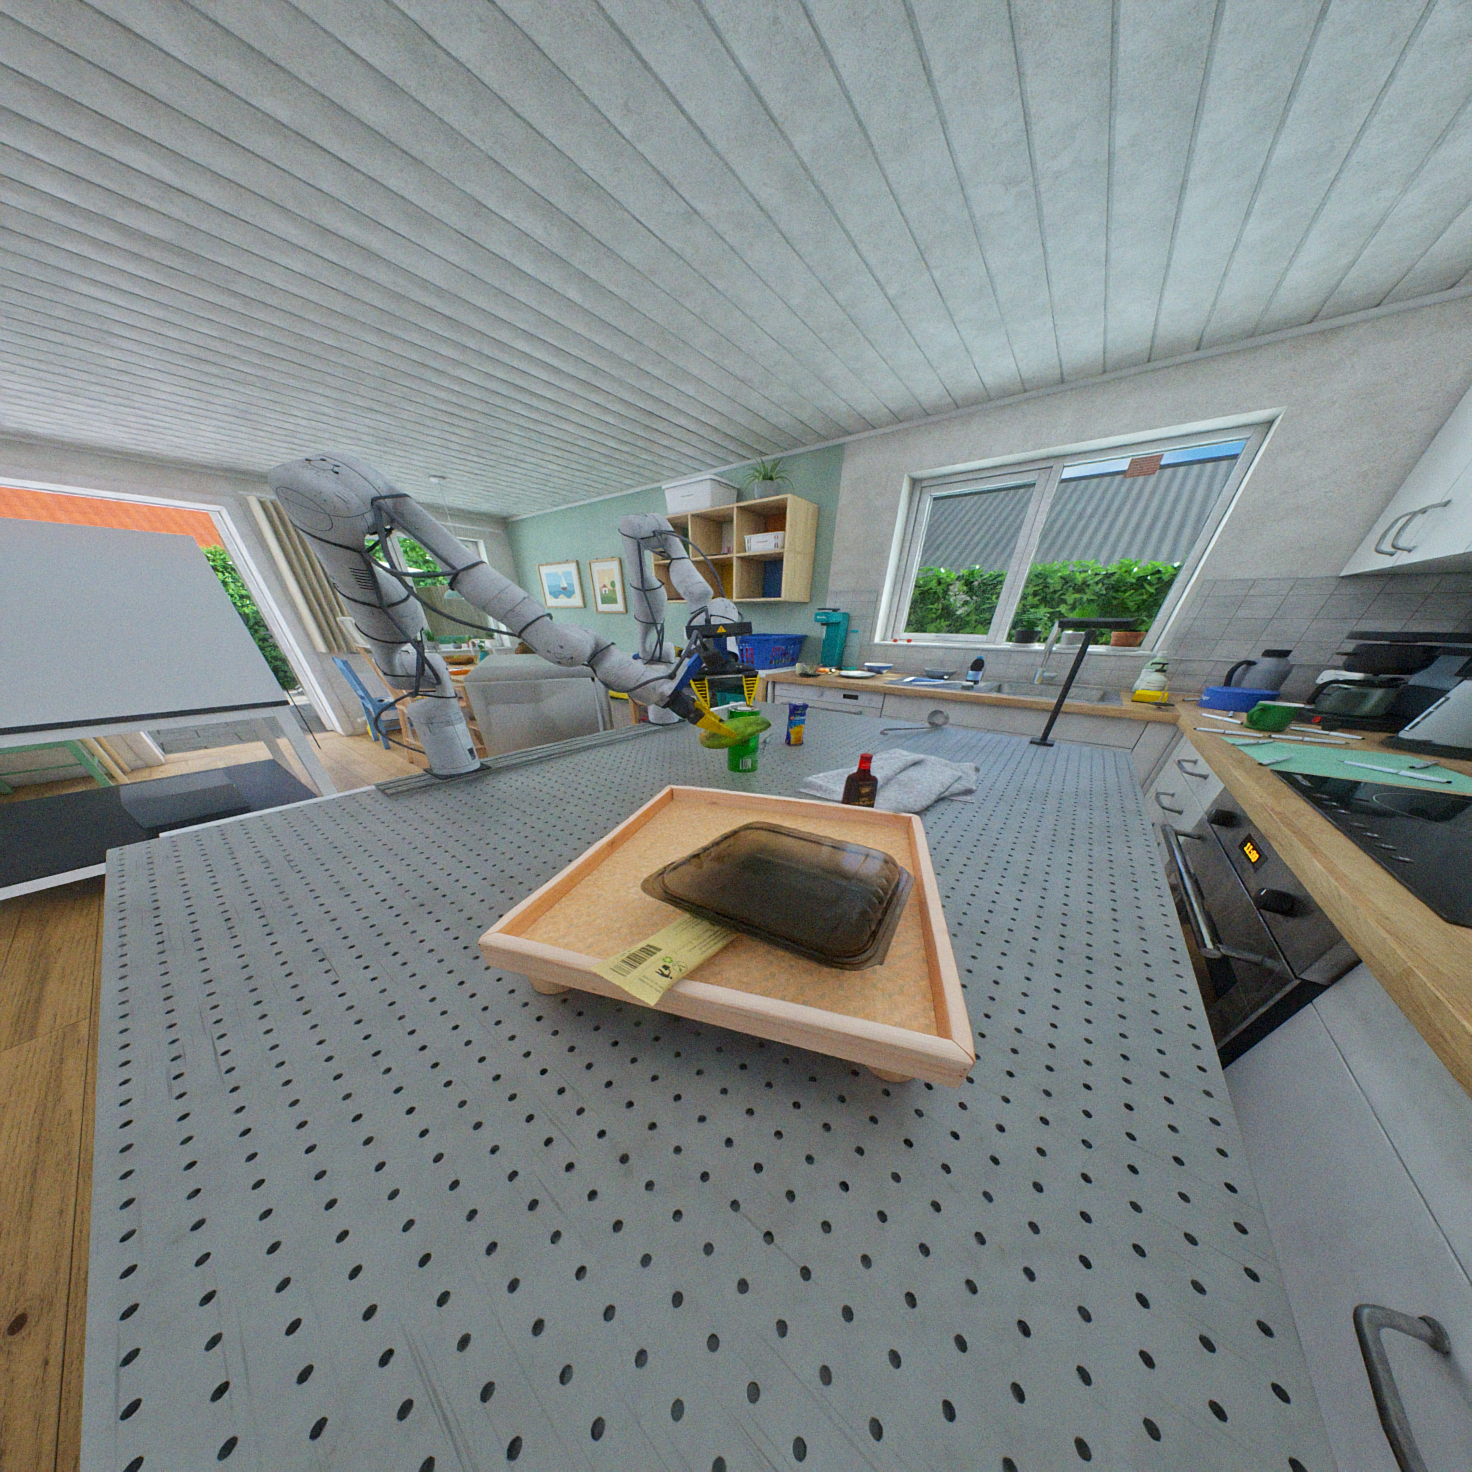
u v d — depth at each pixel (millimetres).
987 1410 198
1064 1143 299
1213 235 977
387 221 962
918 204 911
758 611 2782
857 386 1624
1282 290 1137
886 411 1817
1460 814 646
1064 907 547
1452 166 826
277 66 694
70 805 1842
